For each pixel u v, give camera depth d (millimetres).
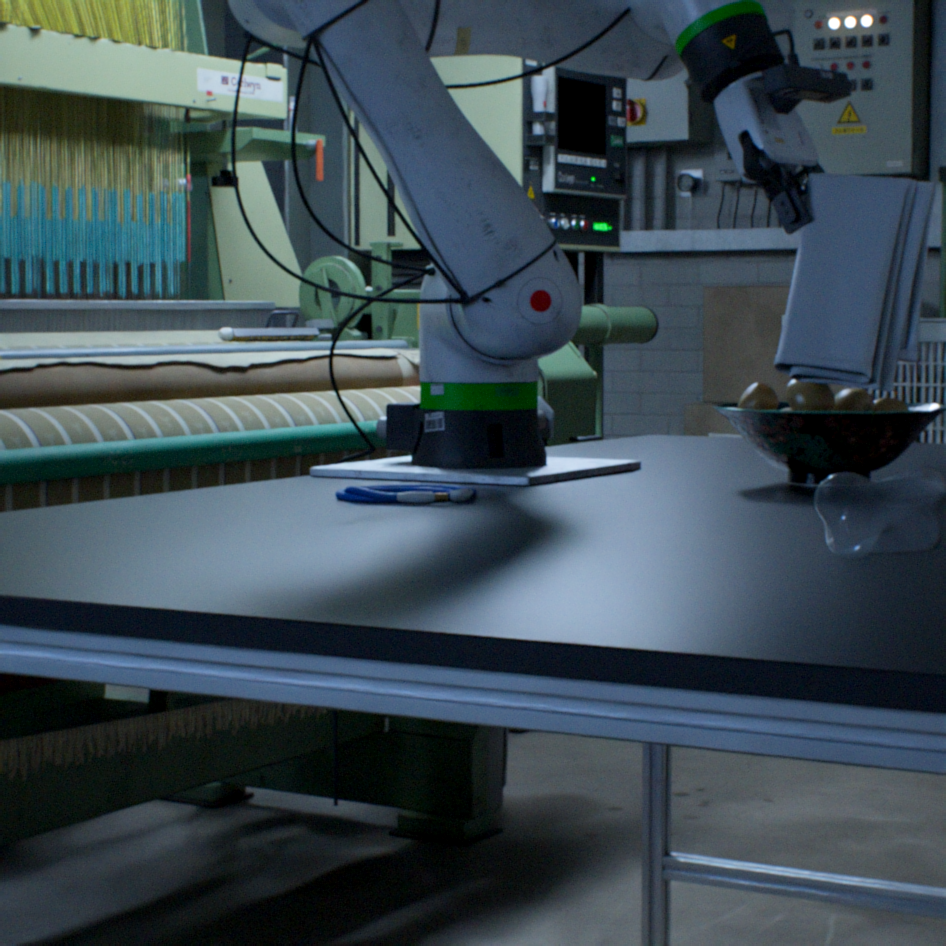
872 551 1630
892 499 2082
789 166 2269
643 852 3193
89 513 1952
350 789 4289
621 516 1914
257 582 1450
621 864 3976
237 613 1301
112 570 1519
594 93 5338
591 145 5335
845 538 1724
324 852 4068
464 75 5166
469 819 4143
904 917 3620
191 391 3349
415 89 2148
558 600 1357
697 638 1197
